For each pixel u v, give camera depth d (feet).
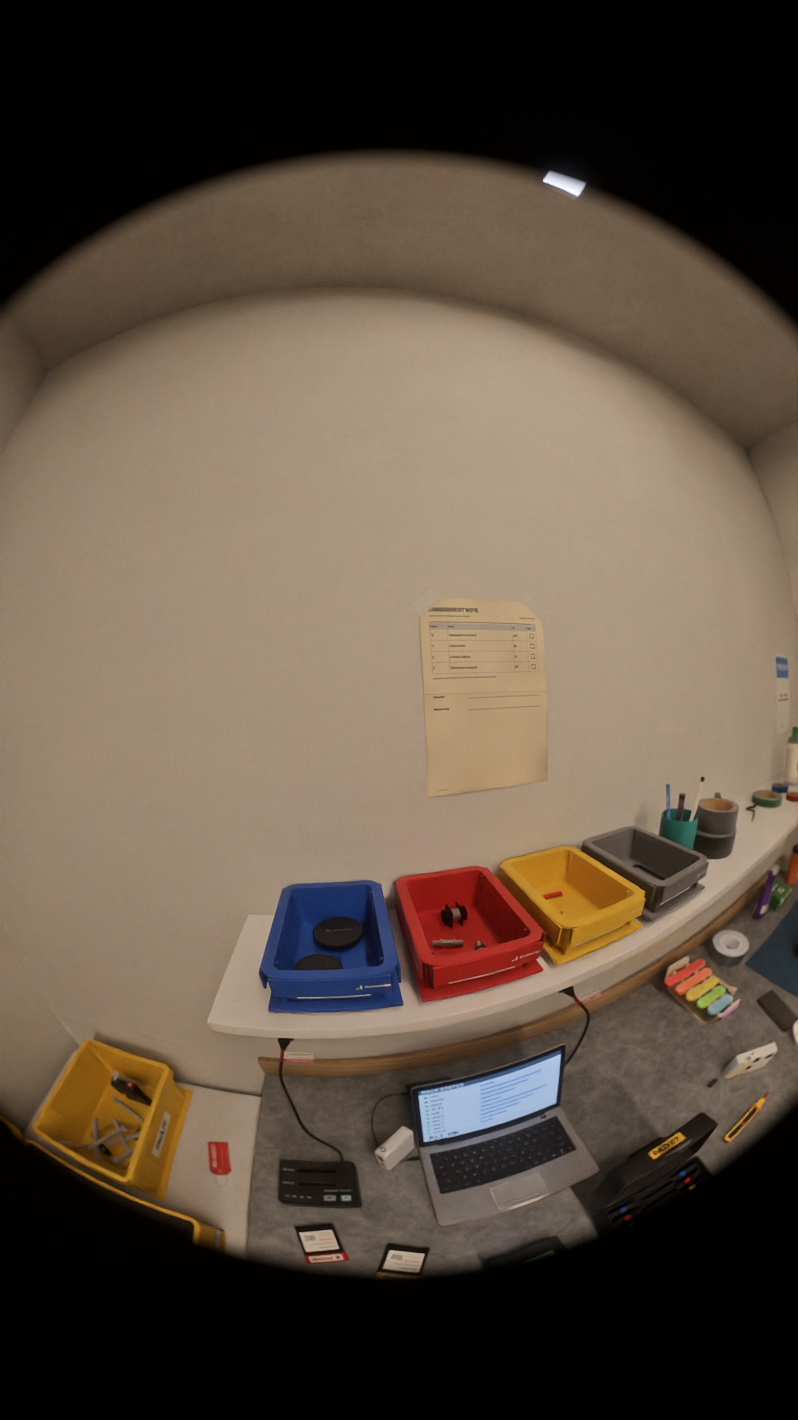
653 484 1.823
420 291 1.480
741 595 2.031
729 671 1.996
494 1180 0.542
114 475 1.320
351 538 1.552
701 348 1.026
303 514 1.514
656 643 1.833
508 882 1.508
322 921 1.427
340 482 1.528
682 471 1.891
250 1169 0.698
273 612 1.521
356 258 1.039
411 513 1.585
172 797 1.485
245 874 1.549
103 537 1.348
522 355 1.635
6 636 1.249
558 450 1.691
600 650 1.762
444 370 1.563
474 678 1.656
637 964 2.015
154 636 1.440
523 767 1.713
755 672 2.090
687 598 1.882
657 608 1.829
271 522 1.494
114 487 1.329
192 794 1.500
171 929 1.495
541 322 1.653
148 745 1.458
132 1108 0.872
